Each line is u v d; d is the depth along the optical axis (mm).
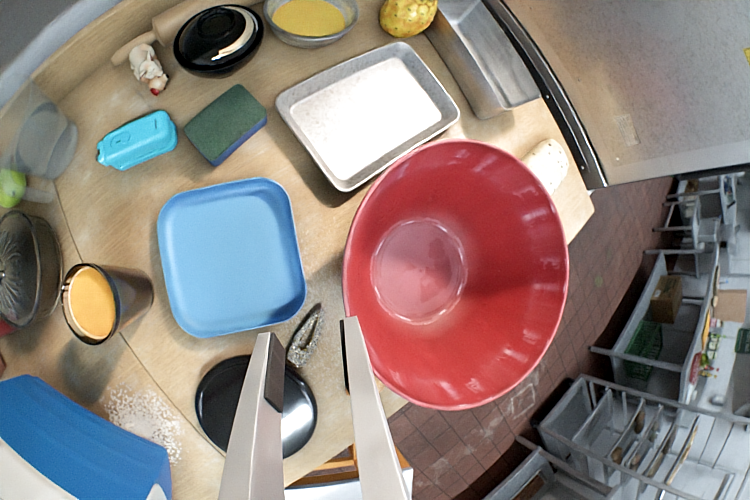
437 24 395
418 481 1423
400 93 421
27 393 146
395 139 417
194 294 322
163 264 289
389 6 354
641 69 349
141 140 258
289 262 365
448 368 351
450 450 1494
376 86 408
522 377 307
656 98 357
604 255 2018
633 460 958
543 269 363
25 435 94
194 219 323
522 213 365
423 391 289
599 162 570
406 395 257
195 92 318
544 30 469
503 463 1652
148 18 247
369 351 275
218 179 335
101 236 274
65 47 159
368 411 83
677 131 354
